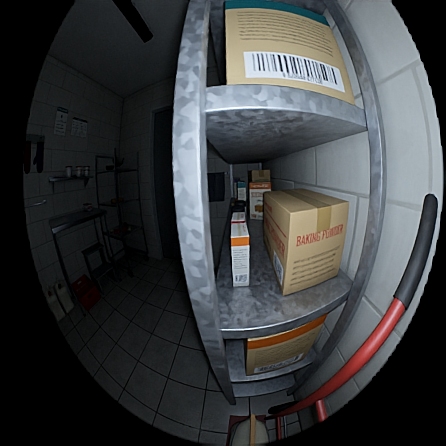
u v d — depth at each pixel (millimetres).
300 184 586
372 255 128
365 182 195
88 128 906
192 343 624
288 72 176
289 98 159
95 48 450
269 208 407
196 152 129
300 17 163
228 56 182
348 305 156
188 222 132
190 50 124
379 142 124
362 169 205
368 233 151
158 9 564
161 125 1705
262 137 317
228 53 182
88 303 371
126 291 909
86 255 643
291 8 163
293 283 240
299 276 238
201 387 286
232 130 253
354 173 237
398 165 89
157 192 1746
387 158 120
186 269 135
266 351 203
